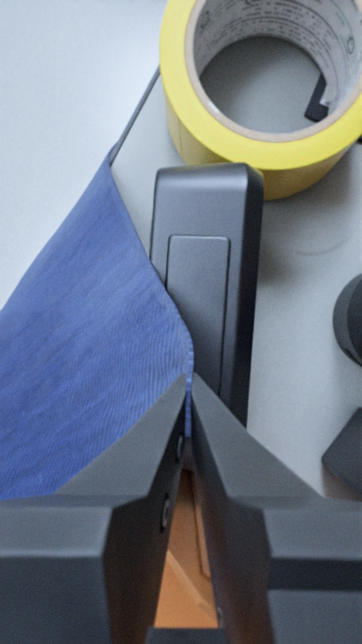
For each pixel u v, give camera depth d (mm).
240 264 156
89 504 53
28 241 1115
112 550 51
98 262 190
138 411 148
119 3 1119
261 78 232
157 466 78
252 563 56
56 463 168
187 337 125
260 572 51
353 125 181
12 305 237
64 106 1116
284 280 234
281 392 234
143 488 71
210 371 155
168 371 134
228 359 157
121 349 153
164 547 93
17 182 1113
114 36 1119
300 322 234
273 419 234
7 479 176
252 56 232
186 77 182
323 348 235
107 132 1120
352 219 235
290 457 234
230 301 157
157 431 90
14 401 192
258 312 233
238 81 232
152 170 230
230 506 68
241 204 156
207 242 155
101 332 166
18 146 1112
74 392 170
